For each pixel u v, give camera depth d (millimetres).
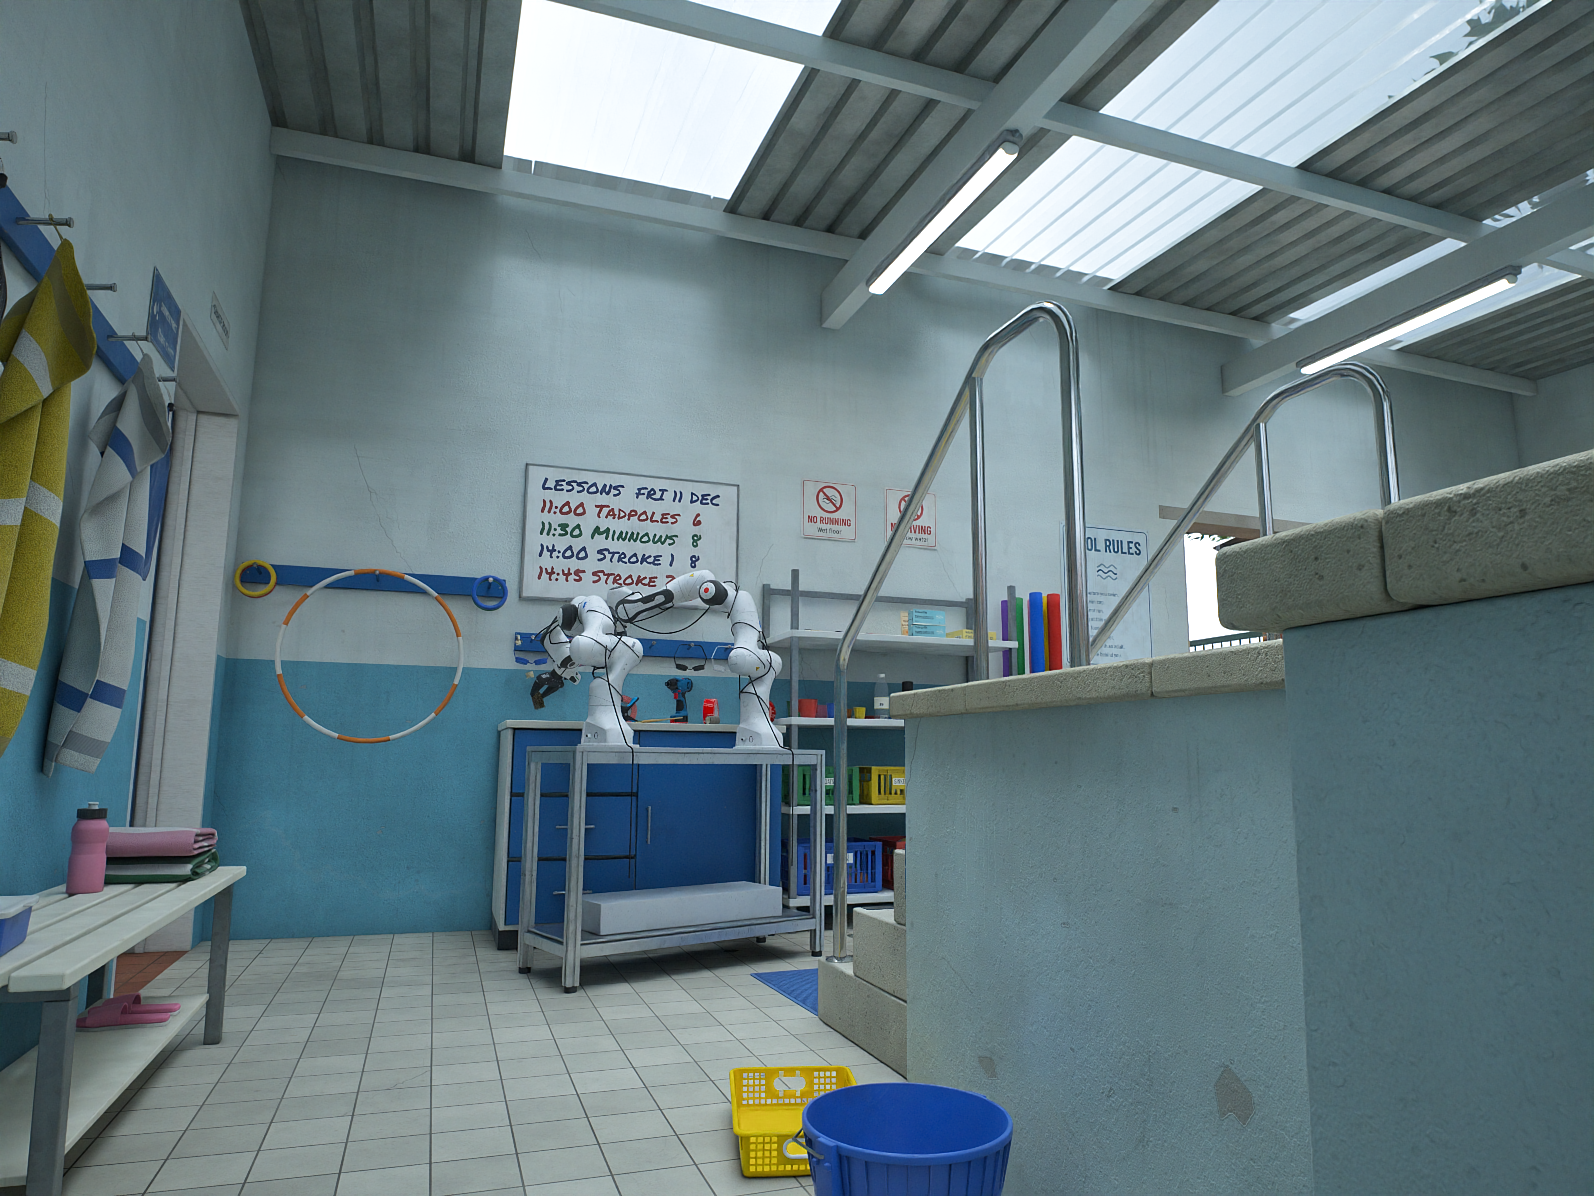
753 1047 2503
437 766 4176
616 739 3318
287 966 3375
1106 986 1275
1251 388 5867
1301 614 525
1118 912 1262
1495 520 425
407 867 4081
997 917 1530
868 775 4842
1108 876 1285
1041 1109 1390
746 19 3464
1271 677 1020
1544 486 406
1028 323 2019
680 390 4782
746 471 4842
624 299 4748
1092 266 5289
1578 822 408
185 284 3028
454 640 4269
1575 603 415
